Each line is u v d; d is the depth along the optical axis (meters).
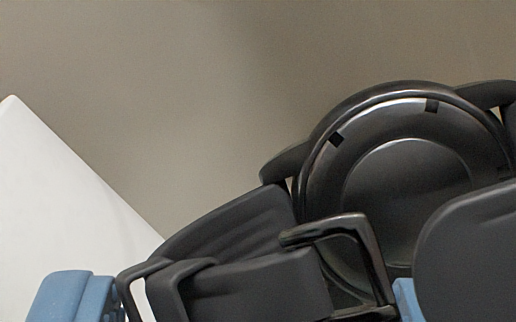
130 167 0.201
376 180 0.146
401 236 0.148
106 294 0.114
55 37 0.190
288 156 0.148
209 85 0.198
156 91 0.197
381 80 0.204
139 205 0.204
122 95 0.196
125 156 0.200
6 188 0.149
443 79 0.207
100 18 0.190
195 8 0.193
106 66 0.193
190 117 0.200
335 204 0.148
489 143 0.142
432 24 0.202
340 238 0.150
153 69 0.195
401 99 0.142
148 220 0.205
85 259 0.156
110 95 0.195
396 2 0.199
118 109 0.197
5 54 0.189
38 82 0.192
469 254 0.090
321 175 0.147
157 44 0.194
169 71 0.196
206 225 0.140
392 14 0.200
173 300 0.099
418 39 0.203
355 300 0.154
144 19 0.191
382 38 0.201
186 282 0.102
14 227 0.149
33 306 0.111
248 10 0.195
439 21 0.202
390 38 0.202
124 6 0.190
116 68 0.194
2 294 0.151
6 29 0.188
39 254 0.152
